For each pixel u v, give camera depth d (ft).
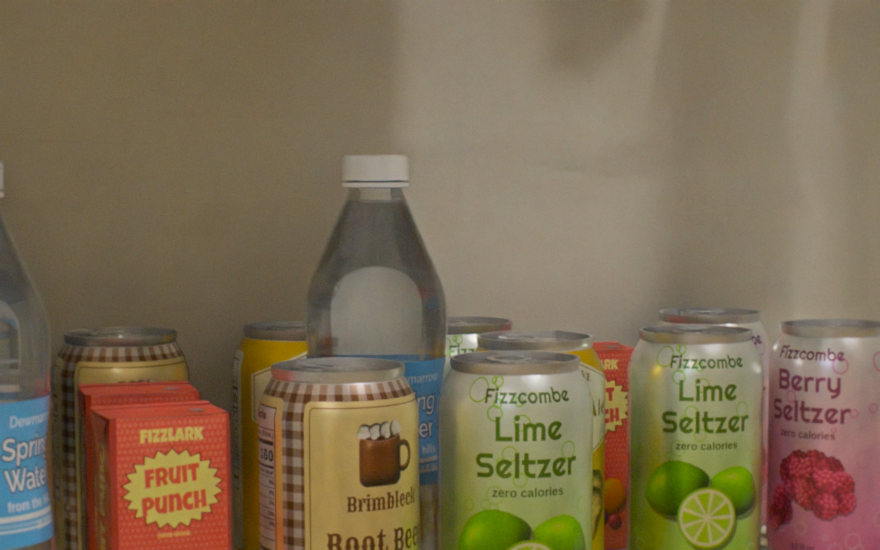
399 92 3.316
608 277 3.471
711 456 2.948
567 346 2.873
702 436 2.945
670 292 3.515
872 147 3.642
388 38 3.303
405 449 2.522
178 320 3.211
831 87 3.603
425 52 3.327
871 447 3.043
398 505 2.514
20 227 3.111
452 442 2.601
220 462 2.512
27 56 3.097
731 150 3.539
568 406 2.579
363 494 2.482
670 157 3.498
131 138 3.164
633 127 3.469
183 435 2.489
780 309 3.595
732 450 2.957
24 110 3.101
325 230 3.287
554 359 2.720
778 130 3.570
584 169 3.442
